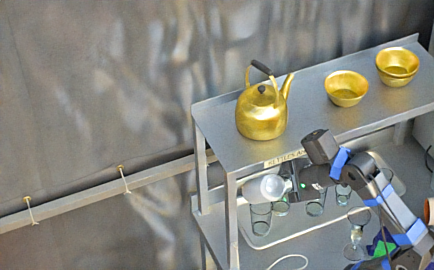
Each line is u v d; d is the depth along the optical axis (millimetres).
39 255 2380
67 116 2078
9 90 1971
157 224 2513
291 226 2338
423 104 2112
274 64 2285
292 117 2092
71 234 2375
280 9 2157
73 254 2448
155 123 2226
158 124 2233
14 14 1823
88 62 1993
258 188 1988
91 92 2060
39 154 2123
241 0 2074
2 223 2168
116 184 2255
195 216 2379
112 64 2041
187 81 2173
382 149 2548
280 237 2312
